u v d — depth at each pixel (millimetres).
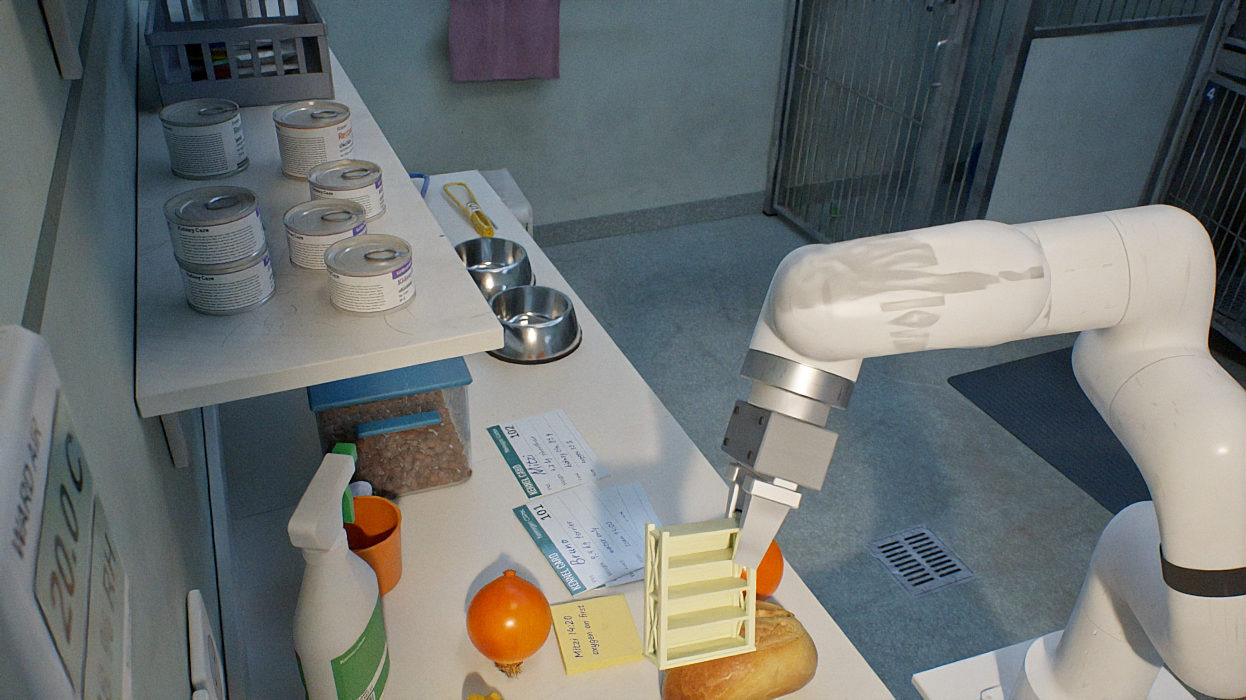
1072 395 2866
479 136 3316
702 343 3074
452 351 679
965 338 576
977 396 2848
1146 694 830
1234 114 3021
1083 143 2870
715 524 648
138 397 603
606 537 1022
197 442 993
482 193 1822
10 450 234
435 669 874
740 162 3815
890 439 2662
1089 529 2368
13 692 218
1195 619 638
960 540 2322
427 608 936
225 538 942
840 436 2668
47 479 253
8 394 250
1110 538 785
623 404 1239
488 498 1076
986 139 2736
